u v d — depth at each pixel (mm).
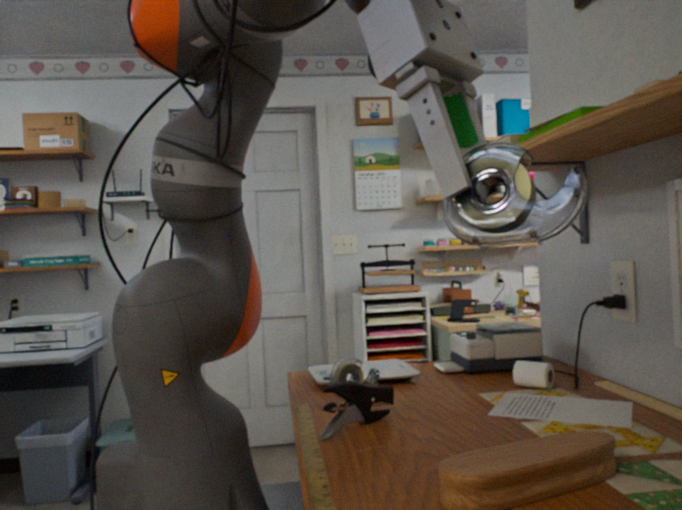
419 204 3545
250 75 837
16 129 3279
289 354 3530
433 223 3555
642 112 742
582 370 1232
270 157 3513
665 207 962
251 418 3491
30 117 3078
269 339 3516
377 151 3490
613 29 1079
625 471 698
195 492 828
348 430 905
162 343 811
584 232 1198
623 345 1097
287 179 3511
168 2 715
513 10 2977
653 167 987
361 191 3482
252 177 3487
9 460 3269
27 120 3077
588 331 1216
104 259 3335
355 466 756
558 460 641
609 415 914
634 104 715
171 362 817
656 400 969
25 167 3285
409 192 3538
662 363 988
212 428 848
